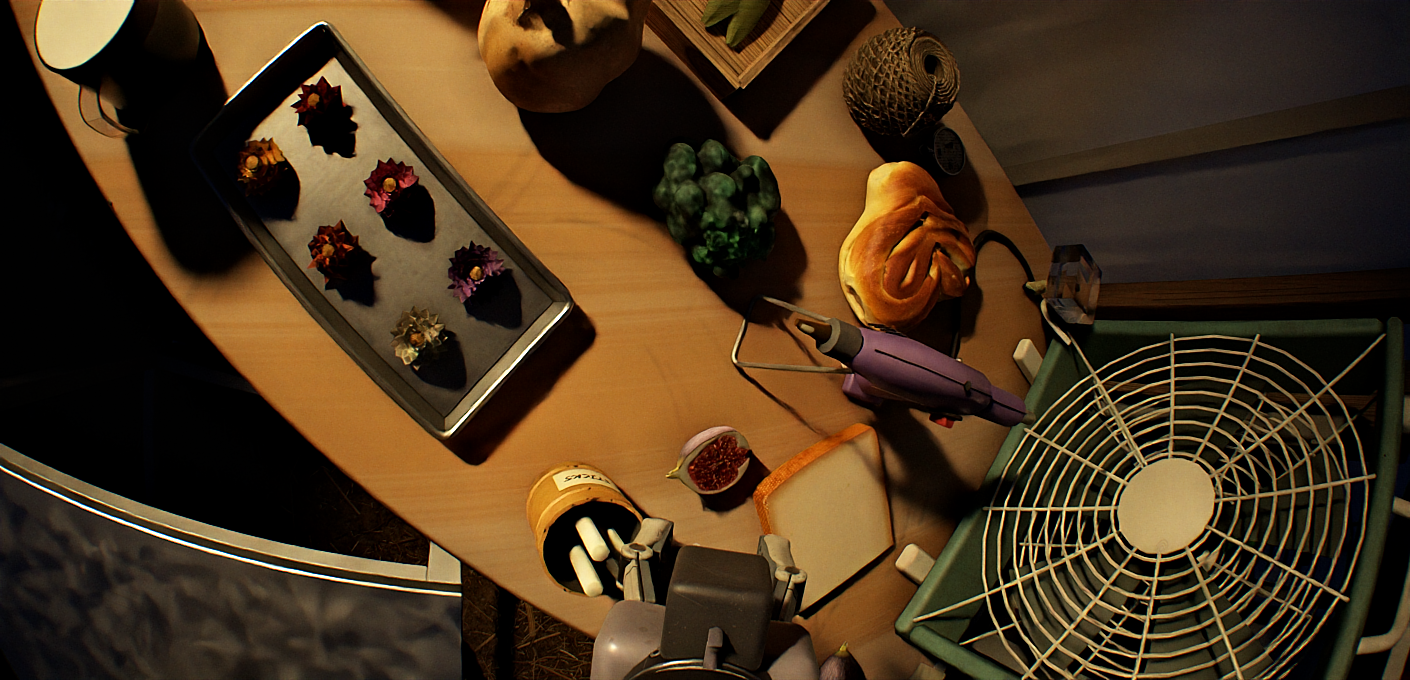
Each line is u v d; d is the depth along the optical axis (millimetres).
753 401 408
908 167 460
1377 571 141
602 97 375
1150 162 479
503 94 313
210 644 202
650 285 380
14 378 234
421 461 300
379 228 300
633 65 387
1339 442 224
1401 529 283
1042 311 551
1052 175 586
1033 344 576
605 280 366
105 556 173
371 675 257
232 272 255
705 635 98
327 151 286
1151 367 485
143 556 191
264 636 226
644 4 314
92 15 145
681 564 111
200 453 696
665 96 396
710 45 413
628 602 122
